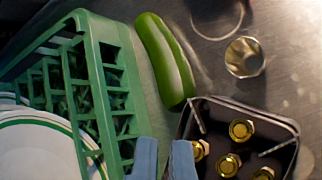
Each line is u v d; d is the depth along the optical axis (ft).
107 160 0.965
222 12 1.060
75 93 1.387
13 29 6.895
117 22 1.274
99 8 1.451
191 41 1.132
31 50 1.306
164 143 1.176
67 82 1.141
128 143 1.285
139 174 0.362
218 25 1.068
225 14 1.053
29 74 1.344
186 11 1.151
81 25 1.056
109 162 0.959
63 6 1.499
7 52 1.855
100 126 0.991
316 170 0.816
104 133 0.978
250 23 0.994
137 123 1.140
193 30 1.129
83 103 1.370
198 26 1.117
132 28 1.310
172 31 1.185
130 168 1.183
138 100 1.197
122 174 0.957
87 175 1.072
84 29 1.065
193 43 1.126
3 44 7.677
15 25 6.932
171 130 1.161
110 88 1.066
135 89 1.203
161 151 1.182
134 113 1.150
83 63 1.394
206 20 1.098
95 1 1.474
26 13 6.774
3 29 6.880
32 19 1.632
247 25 1.001
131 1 1.325
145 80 1.250
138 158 0.404
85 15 1.077
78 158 1.077
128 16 1.329
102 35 1.115
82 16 1.087
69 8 1.533
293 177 0.866
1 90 1.848
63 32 1.619
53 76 1.504
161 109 1.194
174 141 0.460
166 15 1.207
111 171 0.952
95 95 1.013
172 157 0.426
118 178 0.935
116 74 1.349
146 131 1.176
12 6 6.158
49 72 1.475
